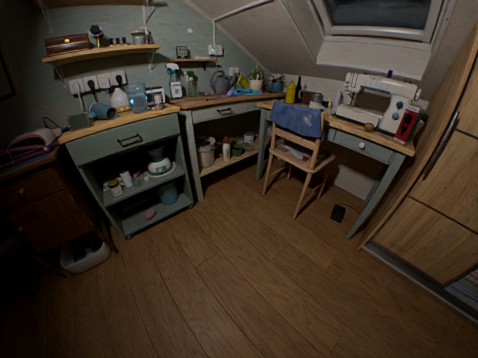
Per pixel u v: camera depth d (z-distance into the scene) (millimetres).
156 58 895
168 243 983
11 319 371
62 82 604
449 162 433
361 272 784
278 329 590
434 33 456
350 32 850
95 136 589
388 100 909
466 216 405
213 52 1092
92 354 407
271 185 1521
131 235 977
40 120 597
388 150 645
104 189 845
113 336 497
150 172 1003
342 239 999
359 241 961
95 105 639
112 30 646
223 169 1746
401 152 594
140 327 558
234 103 1118
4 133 473
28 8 321
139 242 967
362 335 509
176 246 969
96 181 791
